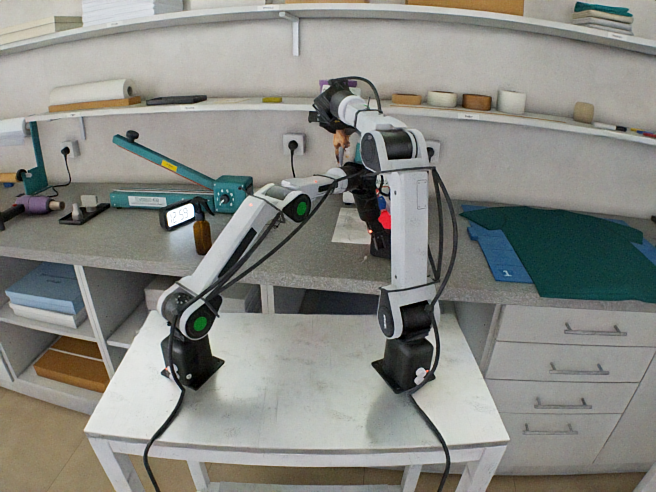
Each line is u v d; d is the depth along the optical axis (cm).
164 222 126.3
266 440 60.3
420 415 64.9
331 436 61.3
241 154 166.2
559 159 146.0
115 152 174.3
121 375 71.7
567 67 130.4
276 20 140.7
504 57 133.7
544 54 130.2
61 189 173.0
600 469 135.9
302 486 110.3
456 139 150.1
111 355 140.8
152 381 70.9
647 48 106.7
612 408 113.2
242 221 72.7
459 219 139.6
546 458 127.0
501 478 141.5
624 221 143.2
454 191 159.2
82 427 160.0
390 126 65.7
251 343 81.8
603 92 131.3
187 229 129.7
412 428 62.4
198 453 60.6
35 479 132.4
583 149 142.4
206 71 152.9
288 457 60.5
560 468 137.8
